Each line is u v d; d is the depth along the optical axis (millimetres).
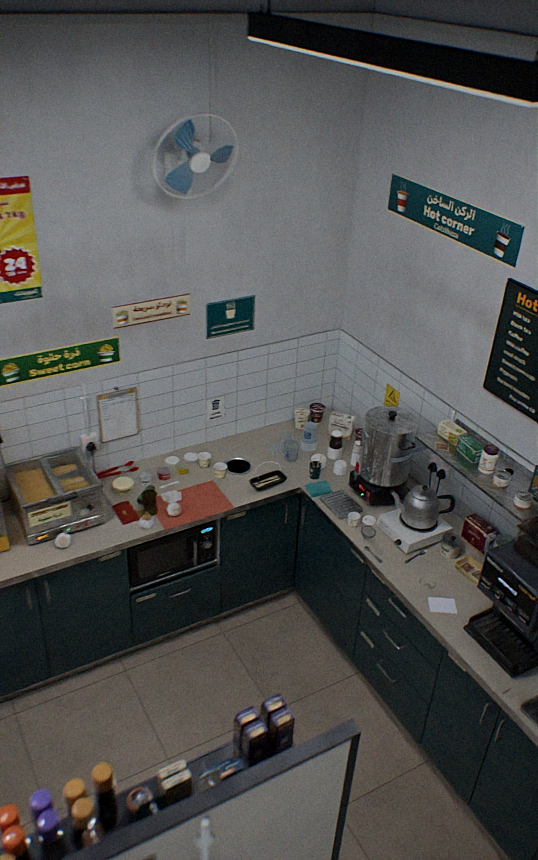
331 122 3796
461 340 3608
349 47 1936
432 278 3687
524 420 3368
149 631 4140
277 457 4334
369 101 3793
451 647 3203
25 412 3760
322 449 4419
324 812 2045
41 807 1911
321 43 2036
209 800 1748
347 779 2012
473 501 3799
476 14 3075
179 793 2154
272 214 3895
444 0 3207
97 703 3945
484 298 3410
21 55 2975
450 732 3422
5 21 2869
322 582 4210
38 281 3460
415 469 4171
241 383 4347
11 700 3943
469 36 3102
